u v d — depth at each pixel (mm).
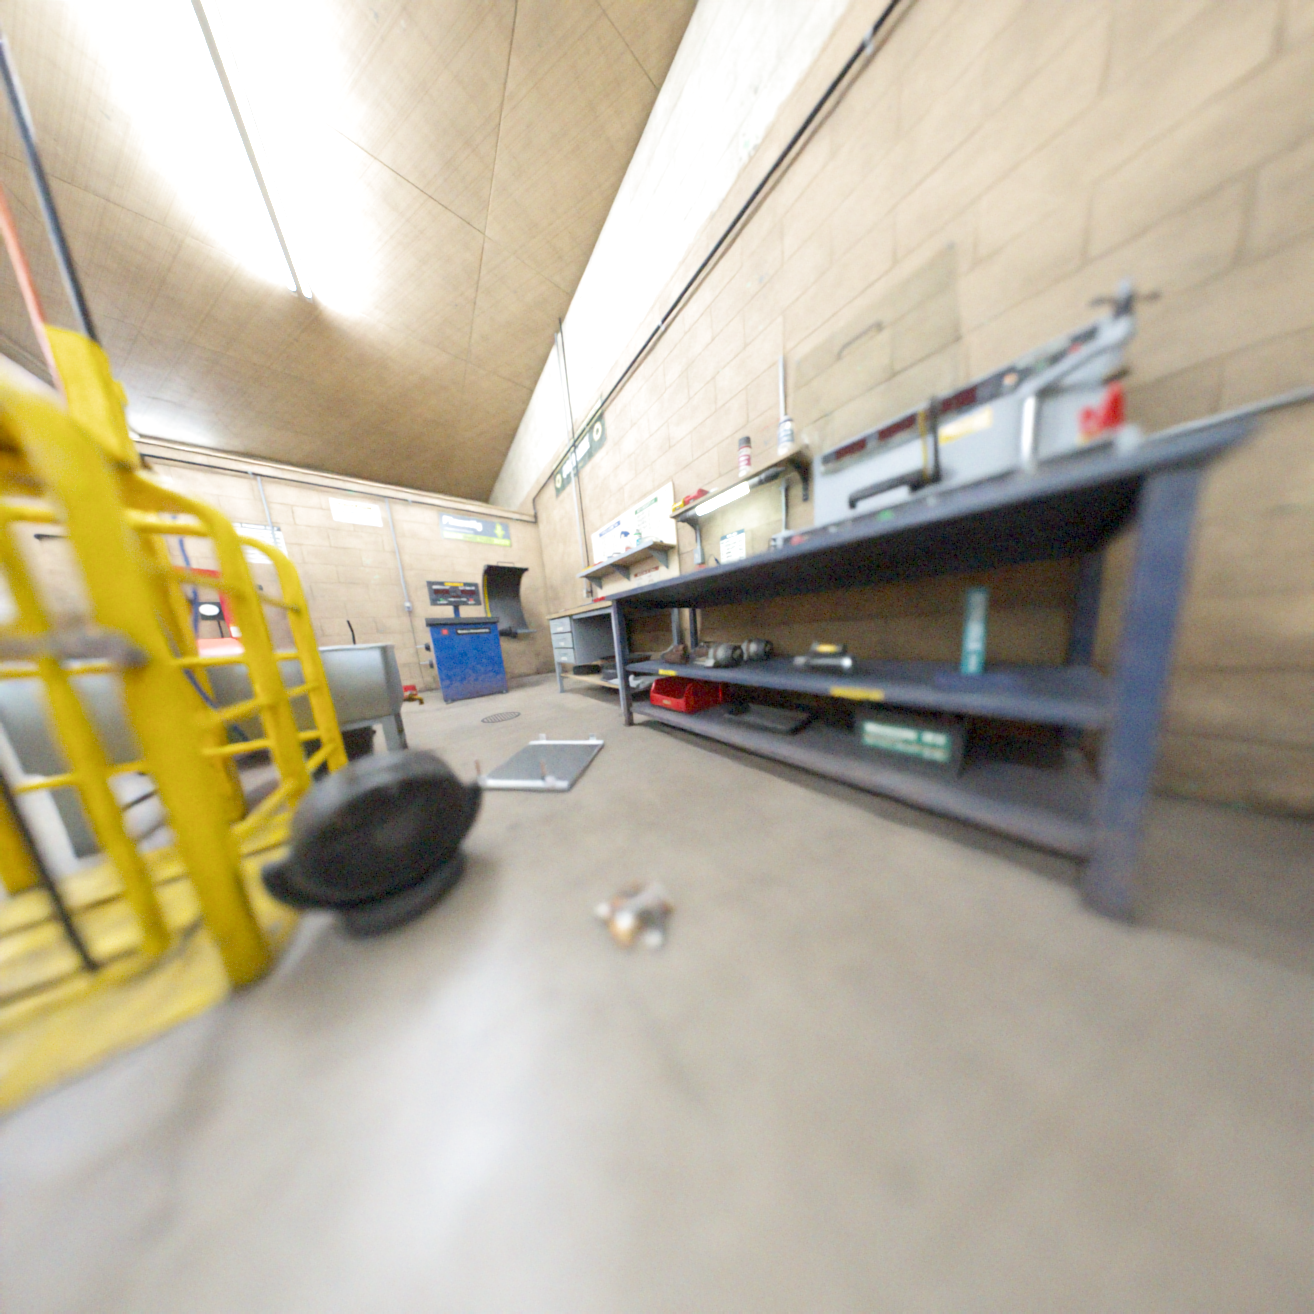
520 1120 328
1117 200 716
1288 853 588
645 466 2195
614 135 1754
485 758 1350
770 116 1241
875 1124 309
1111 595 804
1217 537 688
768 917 534
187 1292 250
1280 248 599
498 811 924
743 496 1583
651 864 673
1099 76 709
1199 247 655
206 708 902
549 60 1512
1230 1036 353
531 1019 414
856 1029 381
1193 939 454
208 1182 303
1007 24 792
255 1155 317
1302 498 617
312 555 2815
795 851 681
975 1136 298
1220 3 606
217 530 642
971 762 814
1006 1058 348
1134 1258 238
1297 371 603
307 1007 446
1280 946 437
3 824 692
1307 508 615
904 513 590
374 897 581
